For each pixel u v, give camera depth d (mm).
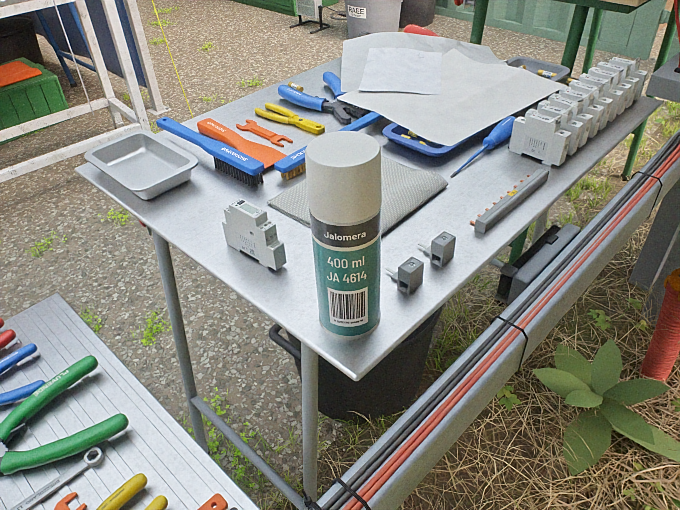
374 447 495
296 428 1254
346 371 509
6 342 806
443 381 548
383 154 818
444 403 527
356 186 424
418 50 1087
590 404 1125
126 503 624
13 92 2374
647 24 2796
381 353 523
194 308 1573
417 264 574
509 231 660
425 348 1157
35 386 732
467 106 887
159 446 679
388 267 611
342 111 913
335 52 3165
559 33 3143
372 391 1145
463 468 1161
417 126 841
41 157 1895
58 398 742
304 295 589
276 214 709
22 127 2104
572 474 1068
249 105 976
